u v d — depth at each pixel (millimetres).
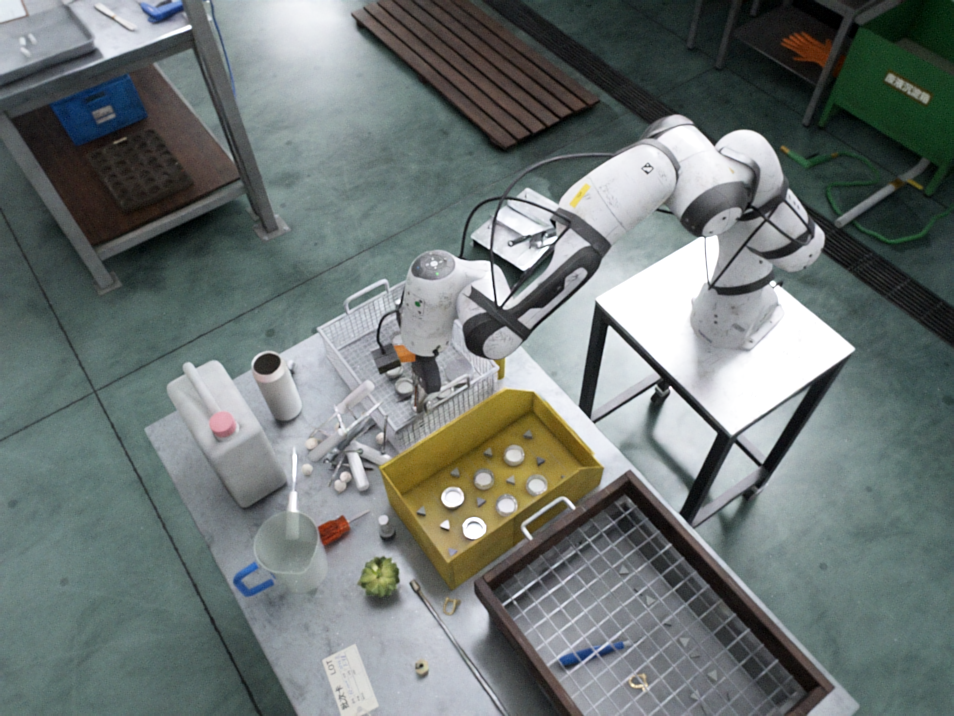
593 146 3314
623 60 3660
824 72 3134
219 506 1473
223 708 2058
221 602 2221
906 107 2963
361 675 1289
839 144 3277
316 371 1647
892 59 2913
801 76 3271
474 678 1282
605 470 1494
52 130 3188
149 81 3364
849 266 2886
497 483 1480
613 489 1276
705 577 1232
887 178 3150
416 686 1277
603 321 1858
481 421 1460
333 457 1474
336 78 3639
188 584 2254
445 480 1487
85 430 2564
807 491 2370
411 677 1286
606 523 1351
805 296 2809
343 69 3678
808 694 1103
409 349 1322
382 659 1303
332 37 3833
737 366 1699
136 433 2552
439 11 3860
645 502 1279
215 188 2965
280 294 2882
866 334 2704
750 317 1662
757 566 2239
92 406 2618
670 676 1264
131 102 3134
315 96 3565
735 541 2284
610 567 1253
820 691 1091
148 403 2619
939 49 3165
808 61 3326
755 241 1427
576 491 1414
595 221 1173
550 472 1491
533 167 1179
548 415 1511
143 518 2377
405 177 3233
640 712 1234
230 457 1317
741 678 1259
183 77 3674
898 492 2361
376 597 1364
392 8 3886
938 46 3163
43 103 2338
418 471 1442
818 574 2222
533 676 1267
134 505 2403
